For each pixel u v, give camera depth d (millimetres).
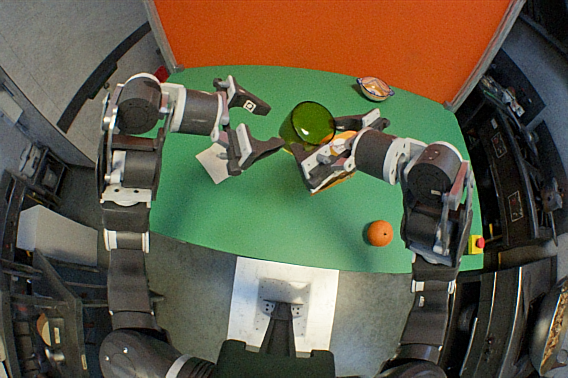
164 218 576
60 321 288
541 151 599
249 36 709
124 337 120
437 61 596
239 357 168
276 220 579
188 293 1186
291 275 823
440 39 490
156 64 1907
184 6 530
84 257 1049
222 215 583
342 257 537
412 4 406
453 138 713
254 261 845
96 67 1016
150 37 1574
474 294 951
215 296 1189
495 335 420
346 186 618
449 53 527
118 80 1389
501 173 795
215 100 214
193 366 134
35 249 413
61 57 548
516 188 643
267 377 131
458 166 154
